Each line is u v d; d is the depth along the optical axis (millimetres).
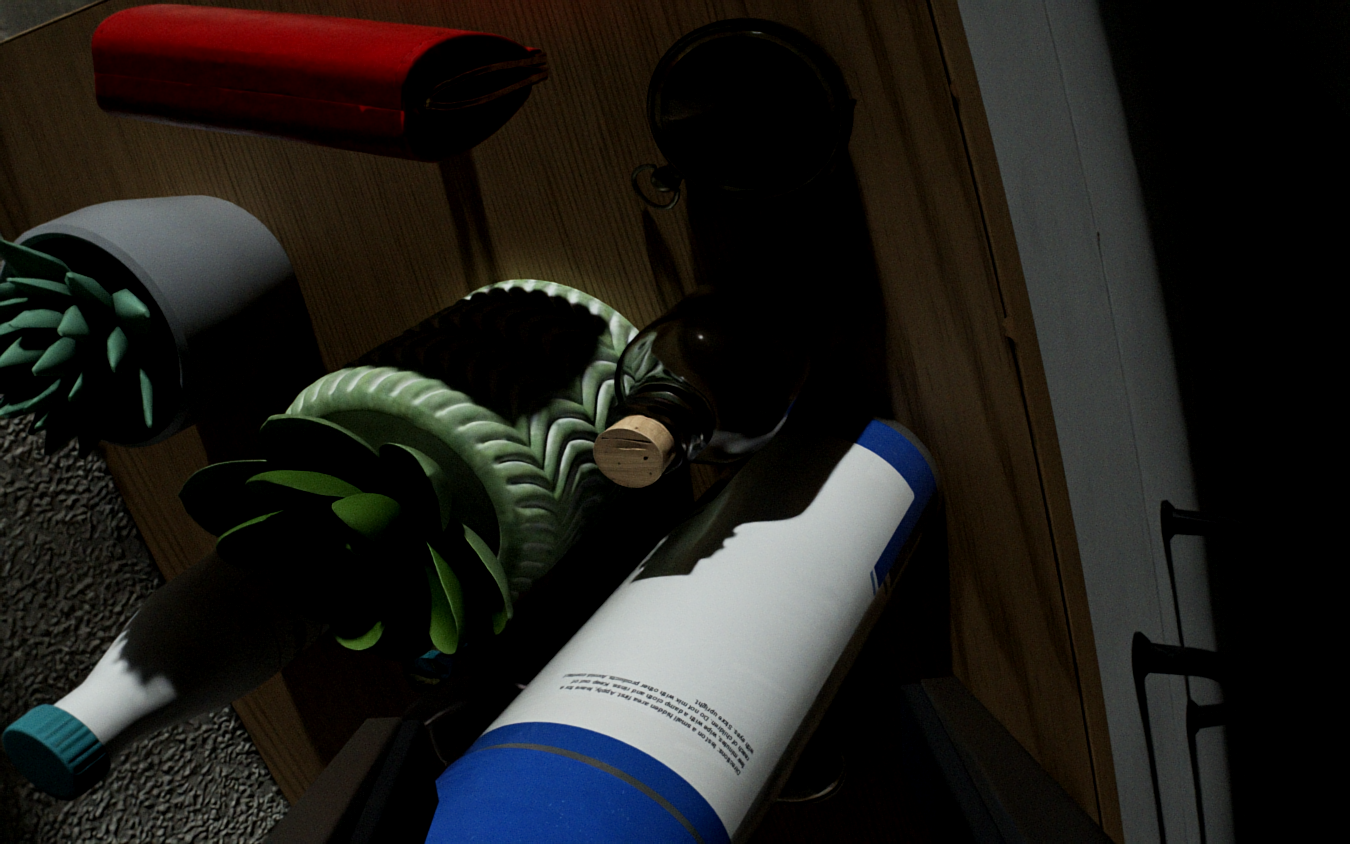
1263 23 1073
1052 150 408
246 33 279
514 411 309
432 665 456
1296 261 1169
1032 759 90
